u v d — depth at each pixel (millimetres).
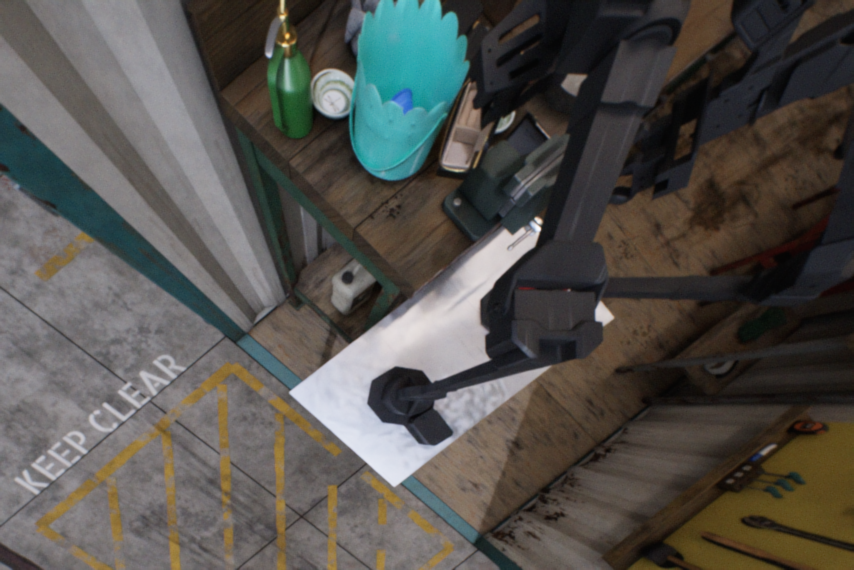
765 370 1276
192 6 354
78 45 344
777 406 1125
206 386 1359
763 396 1136
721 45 978
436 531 1576
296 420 1420
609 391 1547
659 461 1267
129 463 1380
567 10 202
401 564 1588
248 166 576
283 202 810
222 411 1382
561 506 1426
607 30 155
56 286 1245
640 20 149
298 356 1377
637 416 1563
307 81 391
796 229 1508
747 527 877
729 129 242
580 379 1522
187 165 542
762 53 201
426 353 651
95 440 1350
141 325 1297
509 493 1583
